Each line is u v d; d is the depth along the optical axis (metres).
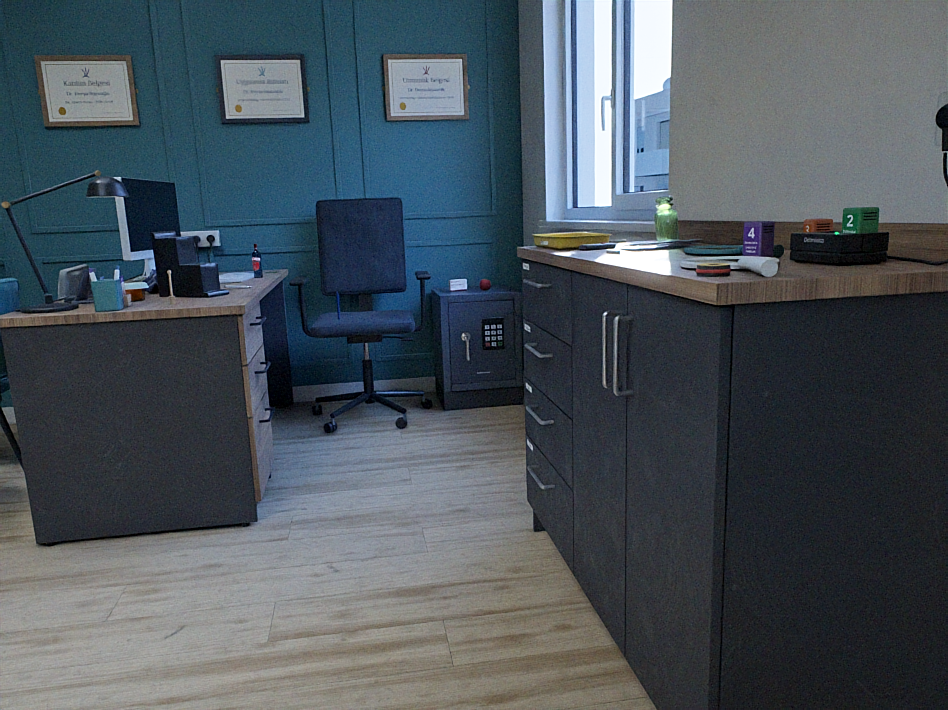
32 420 2.236
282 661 1.667
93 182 2.301
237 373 2.310
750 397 1.010
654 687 1.313
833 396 1.032
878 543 1.093
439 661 1.645
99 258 3.703
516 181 3.981
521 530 2.301
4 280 2.551
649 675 1.334
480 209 3.978
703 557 1.082
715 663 1.088
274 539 2.303
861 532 1.084
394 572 2.062
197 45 3.595
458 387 3.705
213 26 3.591
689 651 1.153
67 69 3.512
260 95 3.675
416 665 1.633
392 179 3.871
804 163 1.513
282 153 3.756
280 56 3.648
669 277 1.107
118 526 2.342
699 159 1.963
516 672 1.595
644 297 1.237
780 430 1.028
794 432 1.032
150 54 3.569
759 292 0.977
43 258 3.660
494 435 3.286
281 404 3.906
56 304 2.300
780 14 1.560
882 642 1.129
